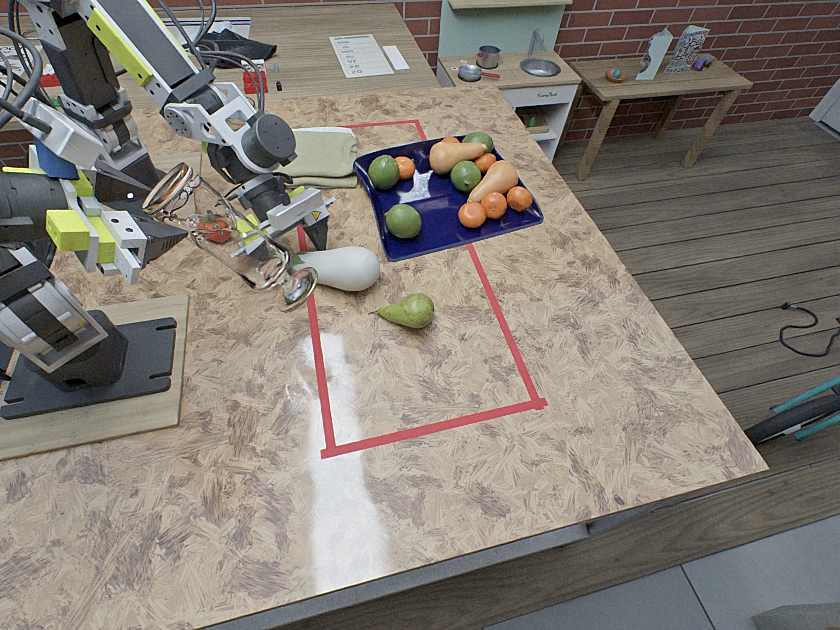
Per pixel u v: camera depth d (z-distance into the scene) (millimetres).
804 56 2399
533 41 1872
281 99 1116
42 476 539
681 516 1270
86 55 632
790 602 1162
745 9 2092
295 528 517
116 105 723
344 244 810
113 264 387
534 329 712
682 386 661
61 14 538
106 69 667
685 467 585
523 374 660
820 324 1738
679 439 609
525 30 1876
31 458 551
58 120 341
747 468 589
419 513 534
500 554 983
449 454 580
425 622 1087
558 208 904
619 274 798
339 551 505
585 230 867
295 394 622
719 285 1841
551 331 712
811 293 1839
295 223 713
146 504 525
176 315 684
